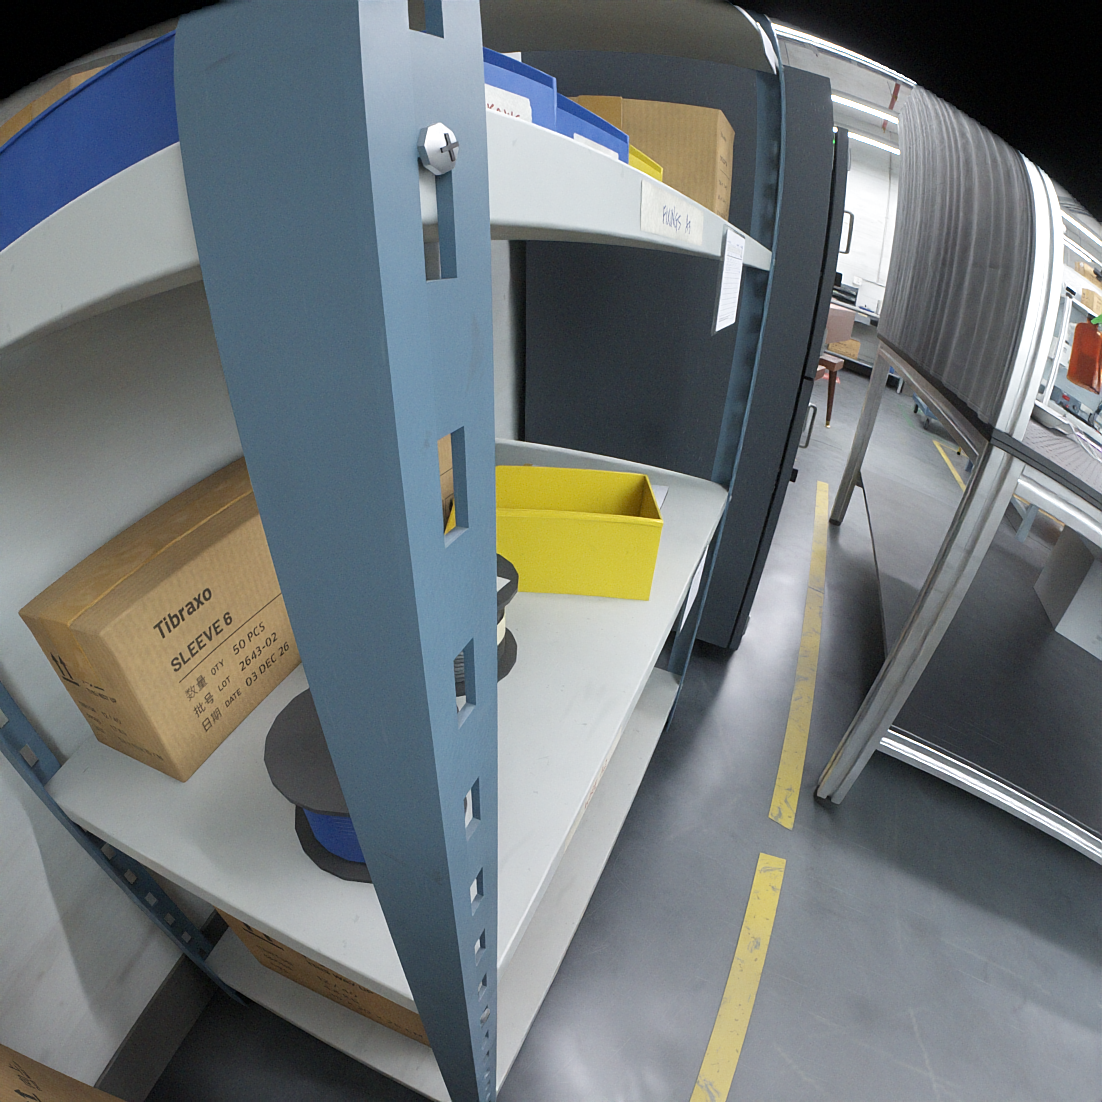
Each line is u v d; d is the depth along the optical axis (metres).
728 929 0.903
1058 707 0.867
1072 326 0.955
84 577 0.354
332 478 0.088
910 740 0.819
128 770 0.452
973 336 0.417
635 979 0.867
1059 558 1.000
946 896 0.912
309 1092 0.793
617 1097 0.776
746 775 1.070
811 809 1.024
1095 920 0.856
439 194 0.055
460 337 0.077
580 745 0.443
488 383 0.091
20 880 0.494
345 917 0.372
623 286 0.686
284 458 0.088
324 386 0.073
